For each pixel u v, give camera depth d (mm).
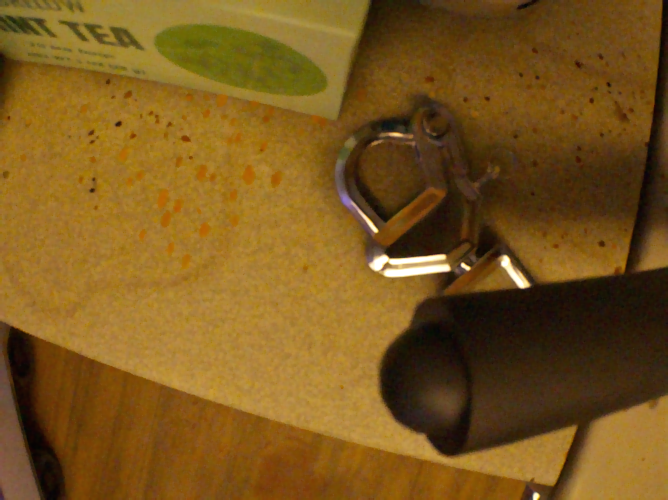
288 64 154
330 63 145
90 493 1089
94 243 199
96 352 198
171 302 199
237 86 187
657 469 204
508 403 92
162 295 199
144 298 199
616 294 105
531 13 206
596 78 206
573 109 205
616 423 203
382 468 1110
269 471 1103
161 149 200
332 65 146
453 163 189
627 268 215
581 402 97
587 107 205
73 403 1093
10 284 197
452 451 99
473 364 91
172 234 200
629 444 203
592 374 96
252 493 1101
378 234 190
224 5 123
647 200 211
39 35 163
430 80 204
